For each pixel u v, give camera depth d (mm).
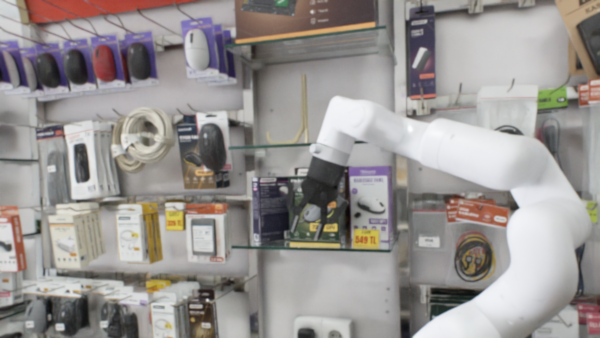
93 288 1173
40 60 1174
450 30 1009
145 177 1261
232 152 1179
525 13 963
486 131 617
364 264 1085
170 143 1086
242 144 1170
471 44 997
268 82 1142
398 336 1067
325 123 822
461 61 1004
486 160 592
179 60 1216
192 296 1111
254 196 1029
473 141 610
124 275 1266
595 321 851
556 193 633
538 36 957
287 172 1136
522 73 969
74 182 1197
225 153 1037
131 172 1186
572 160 946
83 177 1191
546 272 524
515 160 572
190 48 1008
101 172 1205
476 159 602
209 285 1213
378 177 982
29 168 1381
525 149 582
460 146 620
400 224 1027
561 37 945
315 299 1125
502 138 594
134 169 1173
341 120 784
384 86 1056
